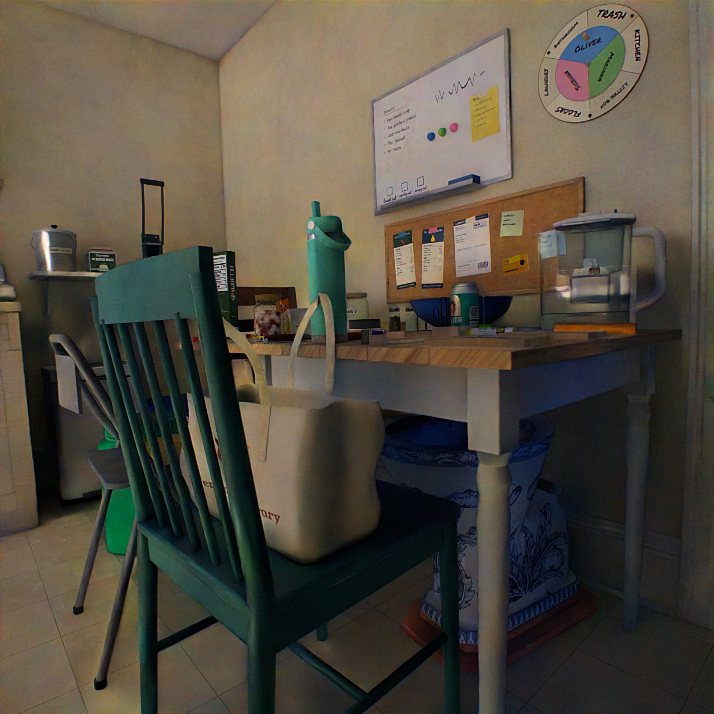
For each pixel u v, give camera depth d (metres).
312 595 0.598
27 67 2.186
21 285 2.226
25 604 1.311
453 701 0.857
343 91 1.983
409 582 1.389
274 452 0.651
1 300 1.742
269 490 0.662
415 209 1.737
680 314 1.122
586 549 1.331
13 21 2.134
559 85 1.283
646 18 1.112
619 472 1.262
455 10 1.526
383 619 1.217
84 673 1.037
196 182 2.778
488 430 0.644
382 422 0.719
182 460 0.842
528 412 0.714
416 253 1.736
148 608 0.815
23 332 2.240
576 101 1.254
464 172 1.548
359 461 0.699
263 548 0.544
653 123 1.126
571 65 1.252
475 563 1.060
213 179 2.847
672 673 0.973
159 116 2.615
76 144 2.349
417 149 1.691
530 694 0.944
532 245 1.388
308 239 0.901
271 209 2.494
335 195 2.081
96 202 2.427
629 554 1.098
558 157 1.316
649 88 1.125
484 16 1.448
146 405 0.696
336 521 0.688
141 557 0.810
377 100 1.818
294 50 2.225
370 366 0.843
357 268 2.010
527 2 1.337
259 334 1.104
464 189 1.525
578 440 1.343
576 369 0.821
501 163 1.442
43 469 2.305
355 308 1.762
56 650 1.115
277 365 1.086
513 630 1.091
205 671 1.043
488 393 0.639
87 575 1.275
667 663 1.003
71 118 2.327
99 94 2.405
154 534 0.757
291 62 2.251
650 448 1.198
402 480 1.013
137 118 2.538
